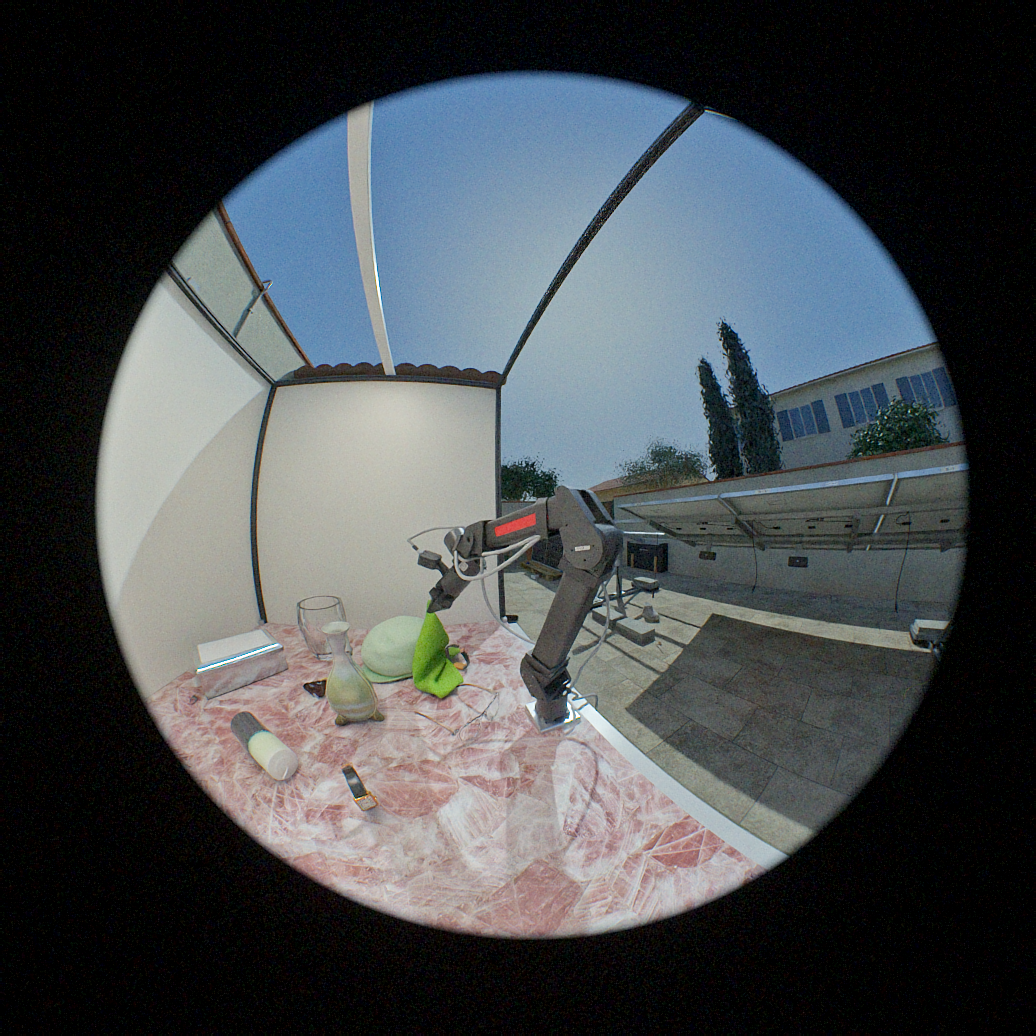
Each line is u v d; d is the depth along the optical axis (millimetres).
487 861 72
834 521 860
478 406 888
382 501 733
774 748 422
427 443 806
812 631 1139
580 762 233
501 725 326
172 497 168
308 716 225
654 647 1808
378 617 690
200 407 226
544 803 162
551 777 208
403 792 151
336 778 131
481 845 94
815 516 909
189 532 223
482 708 372
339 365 1532
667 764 621
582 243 296
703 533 2372
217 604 288
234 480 412
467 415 869
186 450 204
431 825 110
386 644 446
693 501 1594
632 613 2681
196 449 239
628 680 1407
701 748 644
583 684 1436
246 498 477
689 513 1928
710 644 1619
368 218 179
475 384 868
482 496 873
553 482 9571
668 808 119
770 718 613
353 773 127
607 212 219
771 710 661
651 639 1965
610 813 134
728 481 3278
